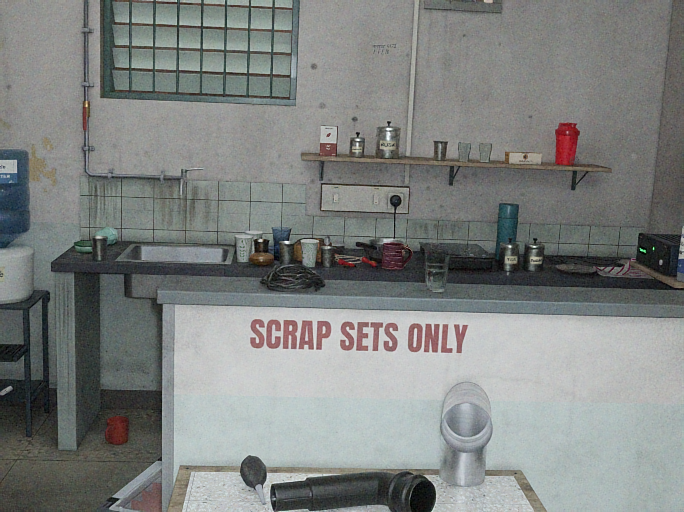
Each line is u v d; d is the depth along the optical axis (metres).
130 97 4.104
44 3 3.924
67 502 3.319
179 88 4.201
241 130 4.086
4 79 3.975
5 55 3.955
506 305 1.885
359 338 1.898
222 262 3.723
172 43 4.160
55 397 4.270
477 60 4.094
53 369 4.243
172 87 4.195
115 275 4.176
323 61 4.051
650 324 1.936
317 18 4.013
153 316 4.226
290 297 1.852
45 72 3.981
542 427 1.965
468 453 1.856
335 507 1.726
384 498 1.726
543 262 4.075
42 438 3.903
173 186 4.103
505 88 4.127
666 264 3.382
